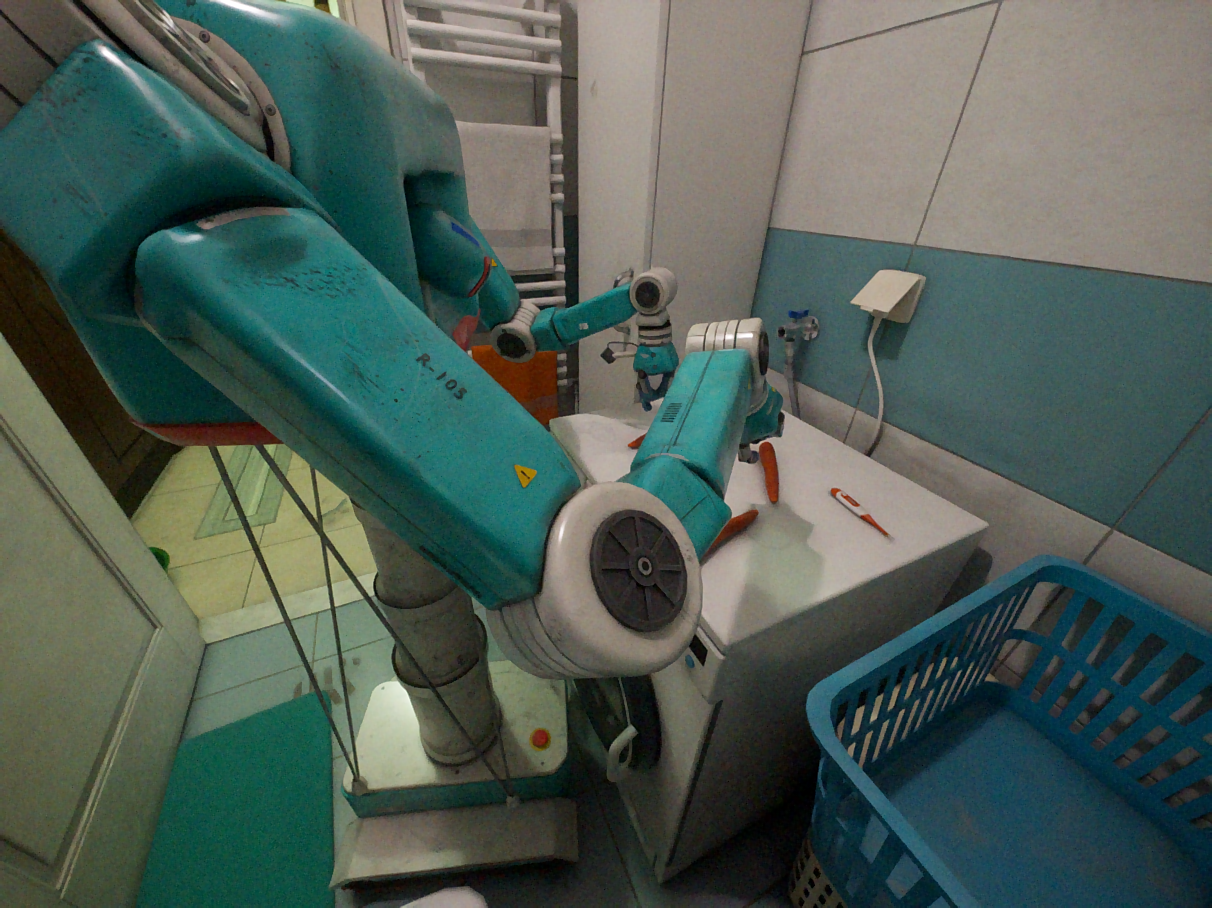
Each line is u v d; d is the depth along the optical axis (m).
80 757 0.853
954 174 0.661
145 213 0.158
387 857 0.867
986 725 0.650
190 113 0.161
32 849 0.719
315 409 0.173
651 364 0.769
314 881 0.925
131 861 0.903
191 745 1.143
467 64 0.917
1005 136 0.600
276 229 0.177
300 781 1.080
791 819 1.041
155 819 0.998
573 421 0.938
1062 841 0.532
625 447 0.849
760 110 0.856
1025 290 0.615
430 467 0.180
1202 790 0.553
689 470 0.280
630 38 0.793
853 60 0.757
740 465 0.802
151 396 0.330
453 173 0.513
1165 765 0.580
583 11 0.917
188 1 0.234
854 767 0.381
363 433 0.174
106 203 0.157
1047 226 0.581
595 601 0.190
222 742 1.151
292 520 1.921
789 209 0.935
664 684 0.674
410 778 0.891
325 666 1.348
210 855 0.956
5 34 0.147
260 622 1.470
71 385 1.721
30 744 0.762
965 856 0.520
